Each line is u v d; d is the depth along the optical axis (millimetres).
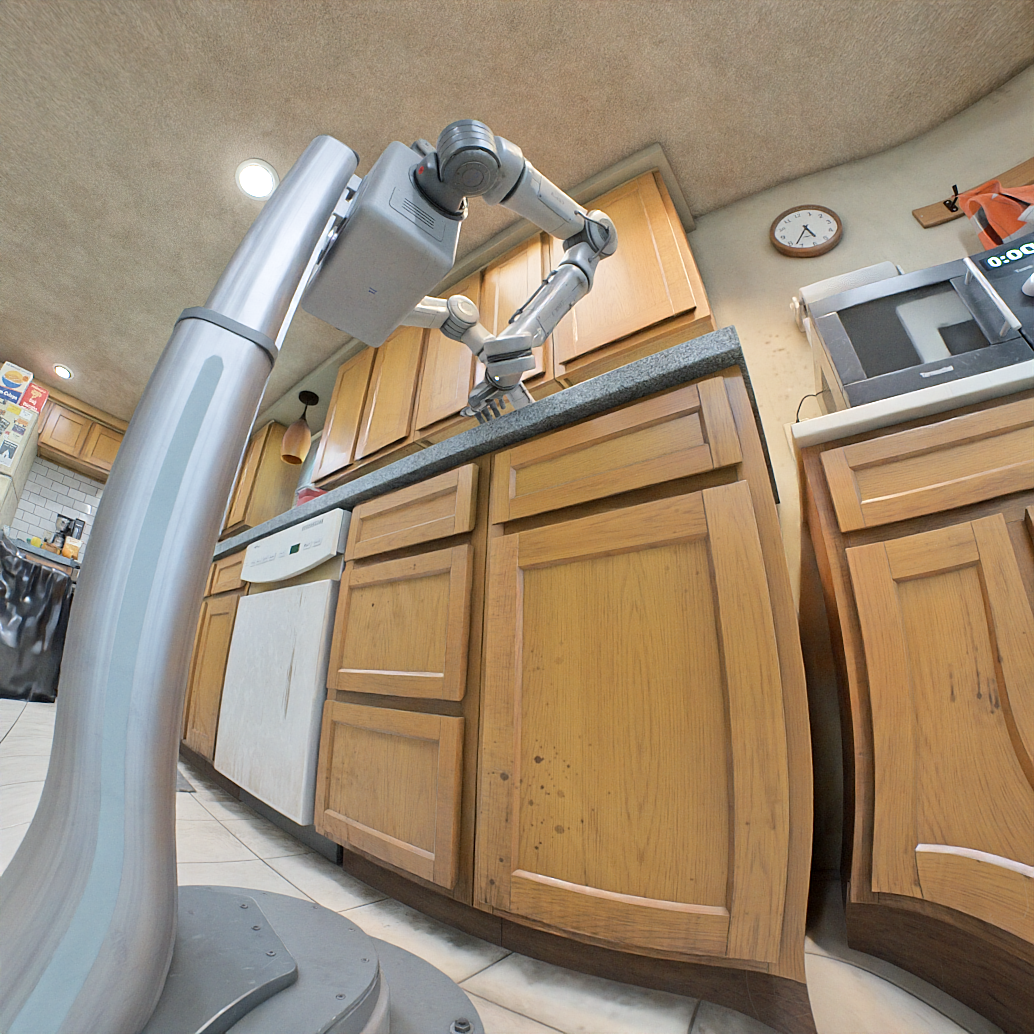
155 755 256
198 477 335
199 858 676
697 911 361
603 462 644
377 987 286
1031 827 318
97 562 265
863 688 502
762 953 298
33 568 1704
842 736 737
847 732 620
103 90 918
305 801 801
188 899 322
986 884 319
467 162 558
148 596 285
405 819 642
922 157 949
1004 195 724
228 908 333
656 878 407
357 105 1116
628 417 634
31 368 2078
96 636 249
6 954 169
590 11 836
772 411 1103
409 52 960
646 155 1230
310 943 327
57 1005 174
